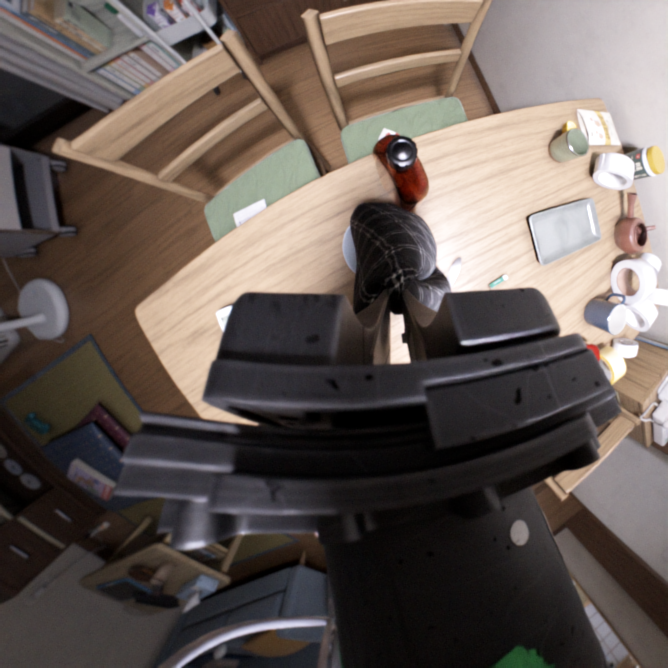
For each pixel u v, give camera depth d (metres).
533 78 0.874
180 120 0.399
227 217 0.380
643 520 0.839
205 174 0.529
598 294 0.624
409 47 0.976
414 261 0.148
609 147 0.644
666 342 0.917
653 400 0.742
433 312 0.088
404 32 0.951
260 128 0.665
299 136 0.493
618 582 0.796
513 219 0.498
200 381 0.180
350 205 0.353
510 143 0.492
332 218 0.339
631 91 0.588
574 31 0.605
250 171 0.411
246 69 0.205
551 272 0.546
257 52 0.523
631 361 0.925
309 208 0.318
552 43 0.701
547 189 0.538
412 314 0.085
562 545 1.425
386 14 0.289
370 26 0.299
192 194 0.283
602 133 0.603
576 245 0.567
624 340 0.655
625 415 0.676
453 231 0.440
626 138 0.693
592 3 0.492
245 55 0.184
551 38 0.690
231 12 0.279
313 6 0.524
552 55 0.734
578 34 0.602
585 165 0.595
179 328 0.169
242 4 0.287
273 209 0.285
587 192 0.598
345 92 0.855
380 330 0.068
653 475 1.139
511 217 0.496
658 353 0.883
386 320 0.094
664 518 0.778
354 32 0.292
